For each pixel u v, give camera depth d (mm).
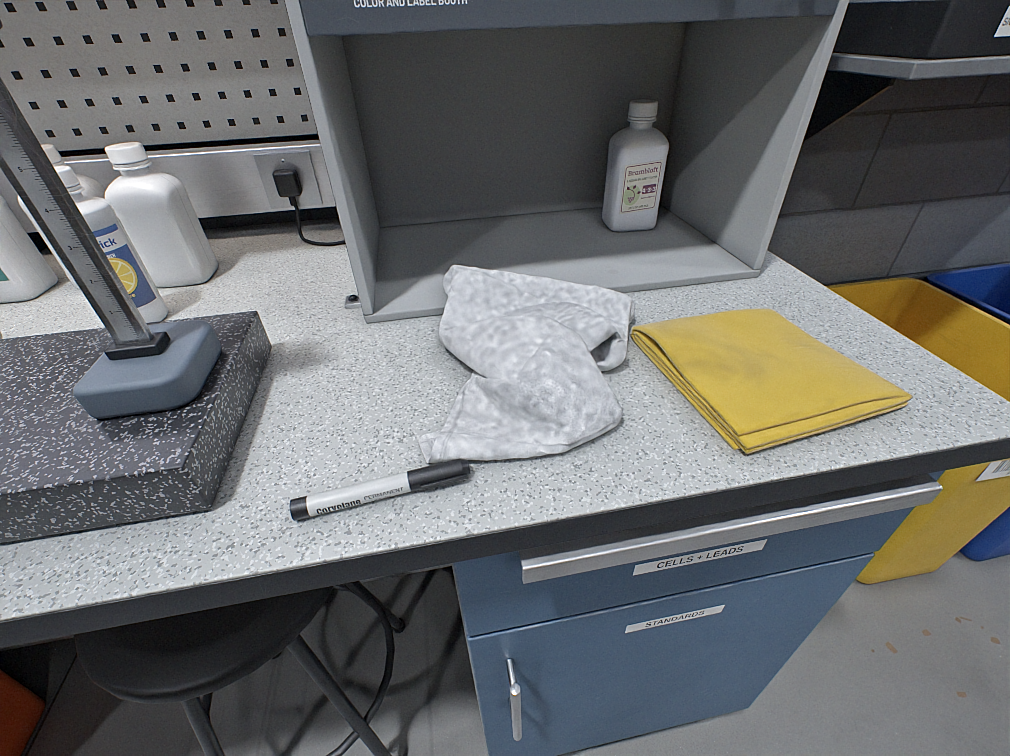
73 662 1123
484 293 575
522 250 722
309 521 356
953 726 976
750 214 635
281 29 699
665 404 450
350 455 409
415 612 1195
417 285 638
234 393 427
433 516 356
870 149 1028
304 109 764
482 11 418
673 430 422
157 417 374
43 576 326
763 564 537
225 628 569
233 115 752
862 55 665
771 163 585
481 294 574
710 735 976
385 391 477
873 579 1198
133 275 559
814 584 601
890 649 1094
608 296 558
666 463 391
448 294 574
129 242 554
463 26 422
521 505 362
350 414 451
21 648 1153
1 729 945
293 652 670
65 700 1060
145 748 986
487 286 576
